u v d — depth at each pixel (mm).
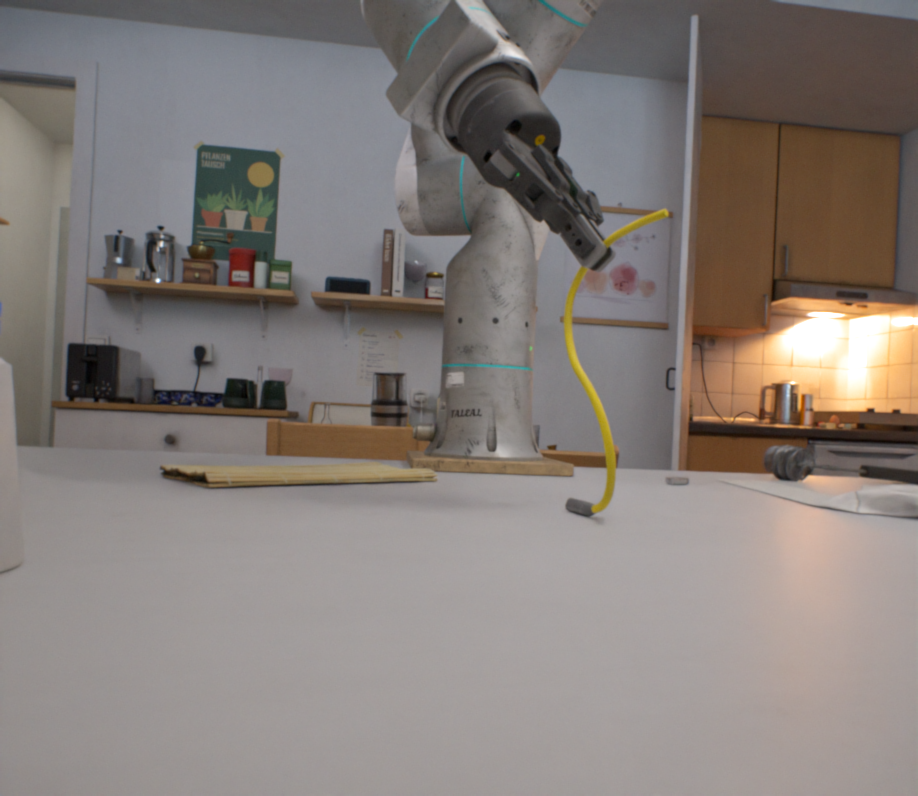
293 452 1723
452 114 634
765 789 143
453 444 965
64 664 193
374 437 1743
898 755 161
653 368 3000
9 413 298
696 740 164
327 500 576
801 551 432
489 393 964
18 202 4402
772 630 258
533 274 998
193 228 2757
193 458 968
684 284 2497
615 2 2469
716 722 175
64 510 462
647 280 2988
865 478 1202
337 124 2829
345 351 2834
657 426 3002
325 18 2651
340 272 2831
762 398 3589
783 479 1072
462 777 142
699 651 230
